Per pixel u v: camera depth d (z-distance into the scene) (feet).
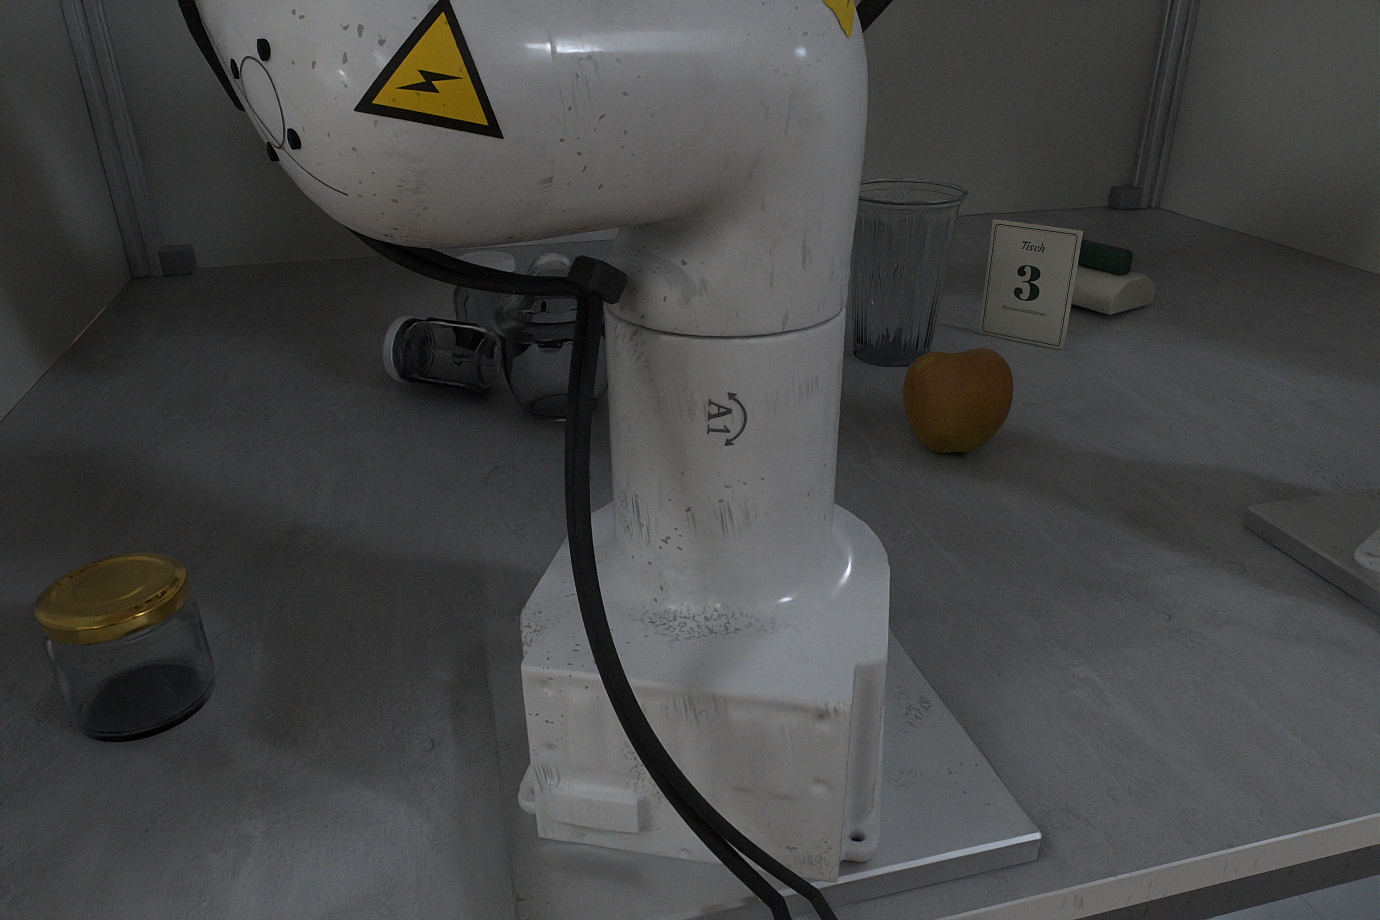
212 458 2.141
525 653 1.115
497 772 1.288
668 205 0.892
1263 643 1.524
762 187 0.905
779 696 0.976
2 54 2.585
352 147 0.719
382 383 2.532
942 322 2.945
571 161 0.782
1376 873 1.339
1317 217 3.582
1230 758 1.302
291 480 2.044
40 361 2.591
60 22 3.040
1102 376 2.540
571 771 1.074
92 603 1.293
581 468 0.885
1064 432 2.231
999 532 1.833
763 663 1.021
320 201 0.785
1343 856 1.299
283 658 1.508
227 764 1.305
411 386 2.512
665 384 0.994
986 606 1.619
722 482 1.025
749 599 1.089
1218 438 2.197
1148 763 1.294
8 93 2.593
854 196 0.969
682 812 0.927
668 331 0.968
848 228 0.977
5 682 1.461
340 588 1.680
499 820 1.215
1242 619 1.581
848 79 0.909
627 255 1.008
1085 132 4.220
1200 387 2.468
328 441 2.216
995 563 1.737
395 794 1.255
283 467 2.099
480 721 1.377
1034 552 1.769
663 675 1.005
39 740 1.349
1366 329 2.859
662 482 1.046
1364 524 1.760
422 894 1.117
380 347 2.780
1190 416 2.307
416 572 1.724
